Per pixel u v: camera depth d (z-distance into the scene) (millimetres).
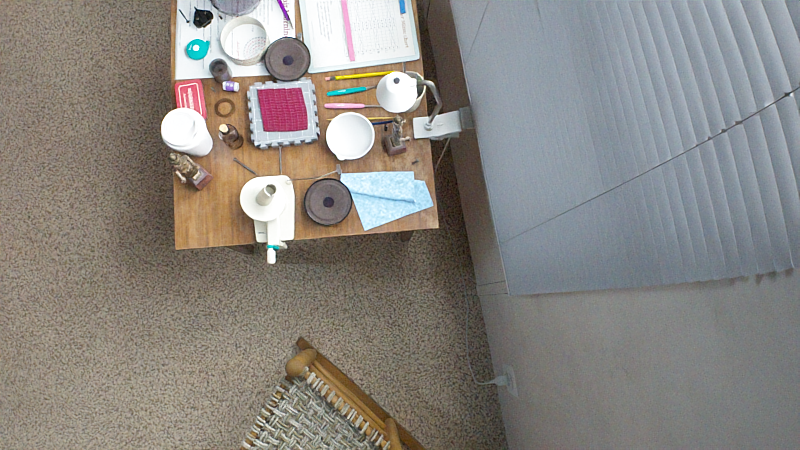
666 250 529
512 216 1037
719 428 512
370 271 1739
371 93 1281
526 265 1002
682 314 574
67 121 1814
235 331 1712
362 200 1239
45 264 1738
